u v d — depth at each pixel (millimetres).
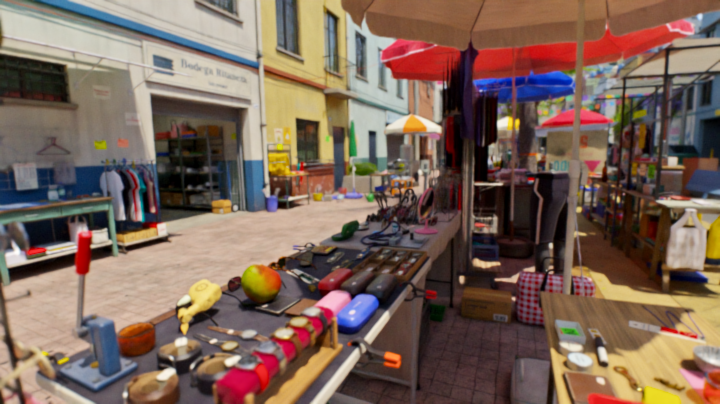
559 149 9925
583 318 1023
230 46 6755
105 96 4683
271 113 8001
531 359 1794
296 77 8747
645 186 3360
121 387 661
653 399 655
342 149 11555
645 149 4511
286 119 8537
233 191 7955
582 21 1382
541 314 2328
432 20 2275
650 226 3483
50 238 4153
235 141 7735
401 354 1716
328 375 697
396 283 1127
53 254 3713
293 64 8707
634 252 3996
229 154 7857
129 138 5023
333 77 9932
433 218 2184
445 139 3463
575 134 1449
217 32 6439
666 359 799
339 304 936
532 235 2691
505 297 2485
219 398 526
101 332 657
